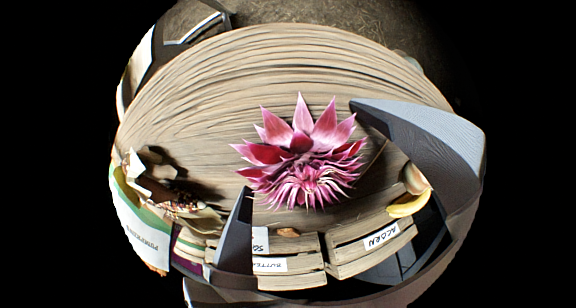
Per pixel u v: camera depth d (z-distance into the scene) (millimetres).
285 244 316
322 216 216
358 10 351
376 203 251
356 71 50
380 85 55
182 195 83
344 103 64
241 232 58
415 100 61
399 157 115
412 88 54
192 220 135
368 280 1103
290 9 395
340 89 57
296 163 69
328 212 201
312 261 267
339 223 327
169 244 243
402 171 149
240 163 86
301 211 174
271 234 326
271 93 56
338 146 67
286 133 57
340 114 68
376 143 90
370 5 267
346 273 215
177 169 81
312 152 73
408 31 322
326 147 70
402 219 320
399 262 672
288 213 174
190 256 206
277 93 56
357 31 511
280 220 201
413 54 516
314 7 385
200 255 253
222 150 75
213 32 394
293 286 193
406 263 627
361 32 511
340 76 52
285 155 66
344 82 55
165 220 316
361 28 483
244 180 101
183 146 66
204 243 325
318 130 55
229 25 342
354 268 224
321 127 54
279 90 55
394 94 59
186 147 67
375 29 458
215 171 89
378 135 84
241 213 67
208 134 65
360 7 320
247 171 65
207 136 65
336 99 62
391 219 338
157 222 235
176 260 793
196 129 60
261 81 50
